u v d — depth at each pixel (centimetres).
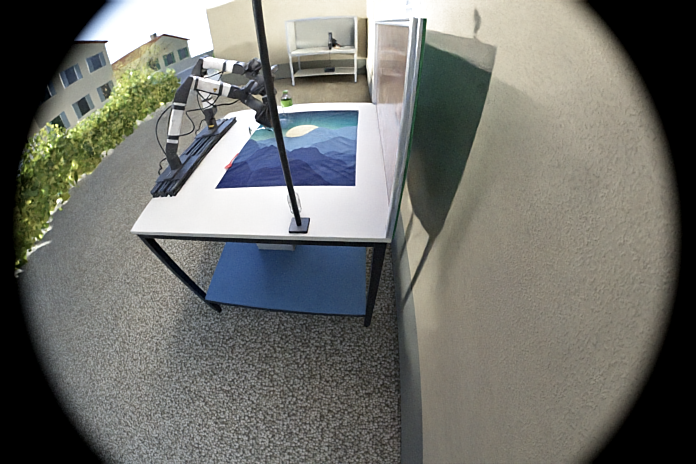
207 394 110.2
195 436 90.5
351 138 110.7
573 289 20.2
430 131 79.4
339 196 83.1
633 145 10.2
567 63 16.0
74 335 114.2
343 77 526.7
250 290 133.6
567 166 21.0
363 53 500.3
